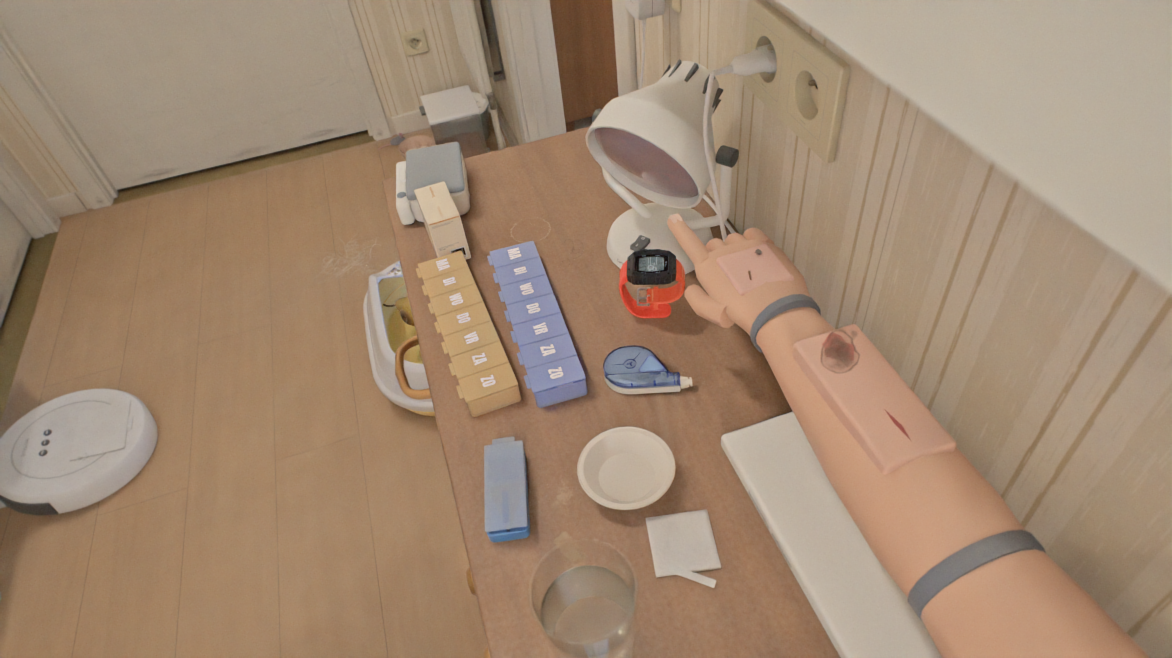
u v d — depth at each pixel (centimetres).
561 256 84.1
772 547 57.5
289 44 239.1
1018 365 47.5
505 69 219.9
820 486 58.4
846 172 60.0
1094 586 46.8
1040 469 48.3
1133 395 39.8
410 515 155.5
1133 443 40.7
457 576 145.0
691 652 52.6
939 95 16.6
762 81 67.3
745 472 59.9
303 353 192.0
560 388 70.6
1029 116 14.4
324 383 184.0
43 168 236.2
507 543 59.9
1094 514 45.0
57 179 239.7
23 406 188.5
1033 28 13.8
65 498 159.1
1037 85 14.0
